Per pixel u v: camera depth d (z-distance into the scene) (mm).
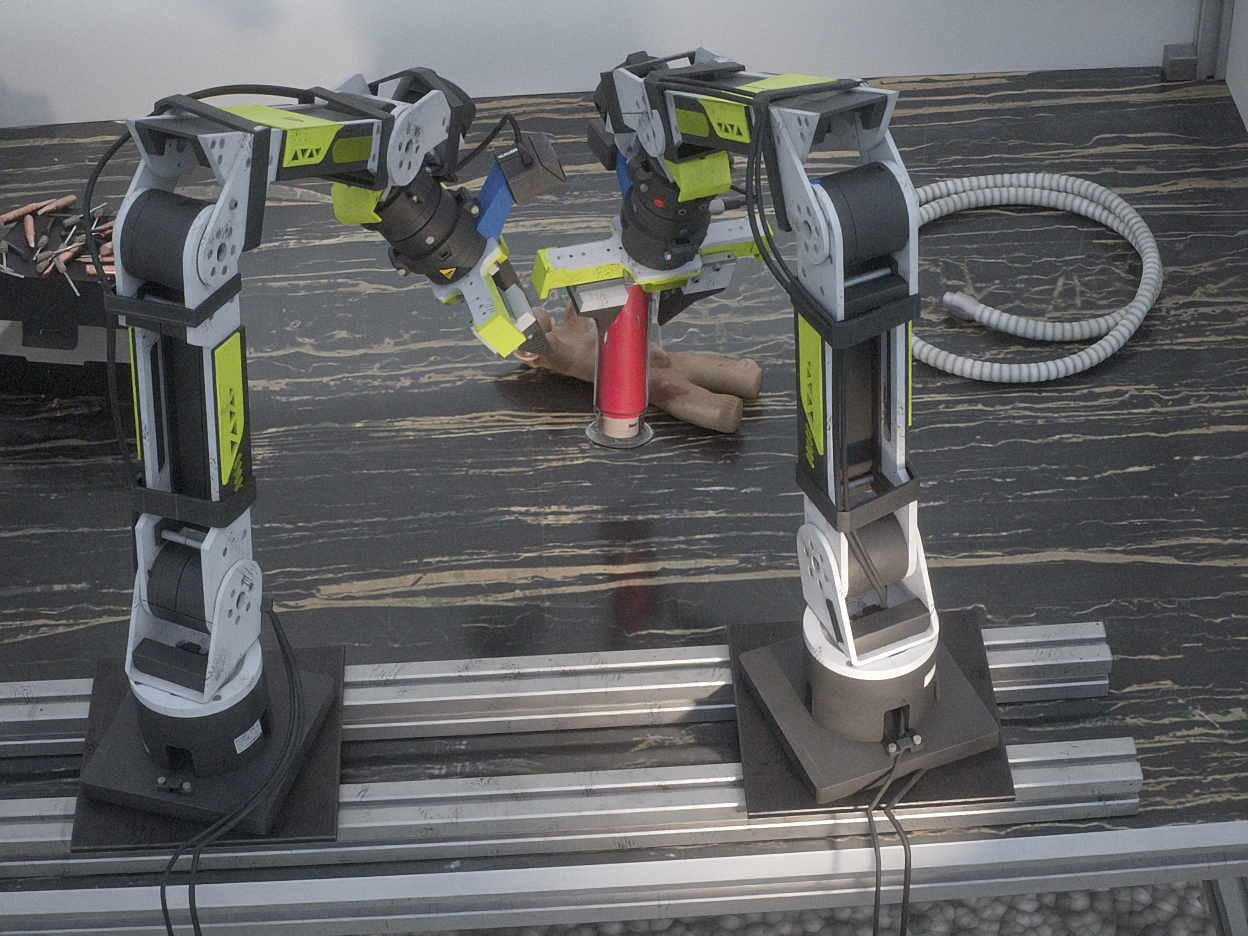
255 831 1744
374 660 1936
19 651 1953
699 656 1872
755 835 1784
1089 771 1773
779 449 2108
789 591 1980
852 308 1594
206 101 2511
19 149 2487
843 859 1787
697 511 2053
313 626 1966
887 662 1736
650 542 2027
